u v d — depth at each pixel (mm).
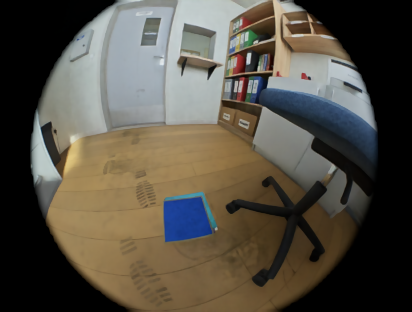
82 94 563
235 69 1033
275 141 665
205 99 1406
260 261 189
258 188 508
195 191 464
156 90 1179
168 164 619
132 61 797
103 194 324
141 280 105
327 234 163
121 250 167
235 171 630
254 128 1013
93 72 515
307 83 330
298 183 527
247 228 312
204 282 142
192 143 923
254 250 230
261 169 672
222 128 1501
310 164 419
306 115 82
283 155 611
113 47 524
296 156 514
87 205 236
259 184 537
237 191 485
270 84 587
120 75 827
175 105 1285
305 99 76
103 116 884
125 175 470
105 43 384
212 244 259
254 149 933
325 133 72
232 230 307
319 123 69
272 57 605
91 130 865
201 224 317
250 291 97
